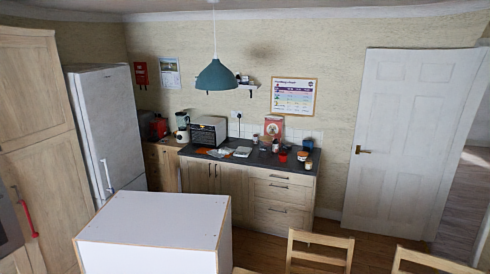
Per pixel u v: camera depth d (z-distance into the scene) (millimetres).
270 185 2779
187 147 3146
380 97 2605
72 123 2268
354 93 2801
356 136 2797
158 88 3570
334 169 3151
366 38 2597
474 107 2437
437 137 2571
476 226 3246
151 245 1768
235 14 2896
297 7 2593
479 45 2297
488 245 1911
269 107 3154
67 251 2365
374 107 2654
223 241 1964
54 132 2125
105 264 1905
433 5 2297
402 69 2469
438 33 2401
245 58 3052
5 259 1953
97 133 2404
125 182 2811
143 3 2043
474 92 2391
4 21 2289
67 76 2201
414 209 2881
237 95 3235
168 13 3100
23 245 2030
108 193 2605
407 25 2452
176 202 2208
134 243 1785
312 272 1873
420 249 2881
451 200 3702
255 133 3320
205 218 2018
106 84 2436
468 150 5215
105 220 2002
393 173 2814
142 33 3372
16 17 2349
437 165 2657
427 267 2671
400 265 2687
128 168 2830
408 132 2640
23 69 1883
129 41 3473
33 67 1937
